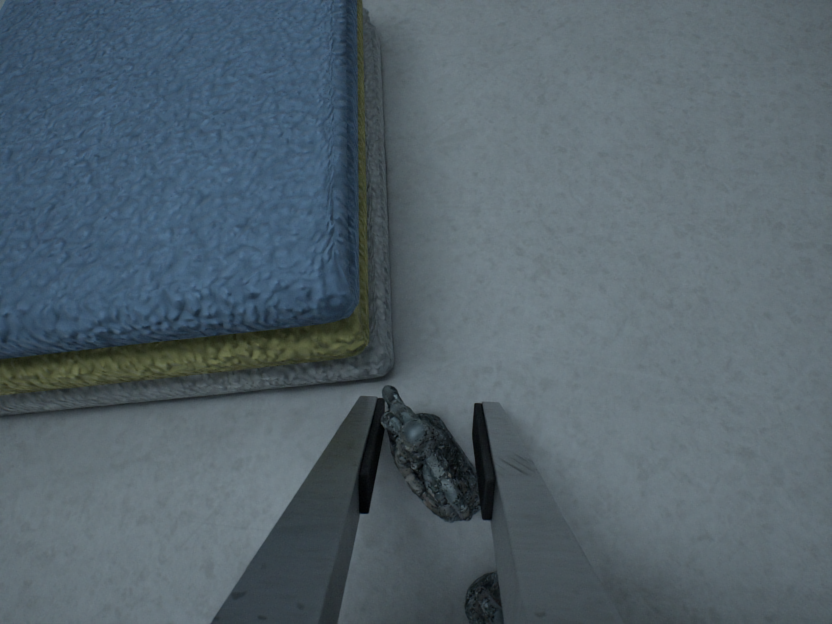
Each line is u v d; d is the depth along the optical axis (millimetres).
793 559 117
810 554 117
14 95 131
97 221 107
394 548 127
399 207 171
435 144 181
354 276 108
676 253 153
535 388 140
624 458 130
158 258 101
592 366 141
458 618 119
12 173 117
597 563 121
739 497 123
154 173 112
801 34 184
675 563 119
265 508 134
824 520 119
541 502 89
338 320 113
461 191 171
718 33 189
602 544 122
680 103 177
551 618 65
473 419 127
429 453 98
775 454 127
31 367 118
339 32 131
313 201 103
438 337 150
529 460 102
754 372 136
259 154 111
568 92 185
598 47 193
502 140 178
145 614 127
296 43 128
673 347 141
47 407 142
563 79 188
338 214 104
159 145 116
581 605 68
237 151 112
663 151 169
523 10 206
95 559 133
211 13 139
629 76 185
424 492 106
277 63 125
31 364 117
